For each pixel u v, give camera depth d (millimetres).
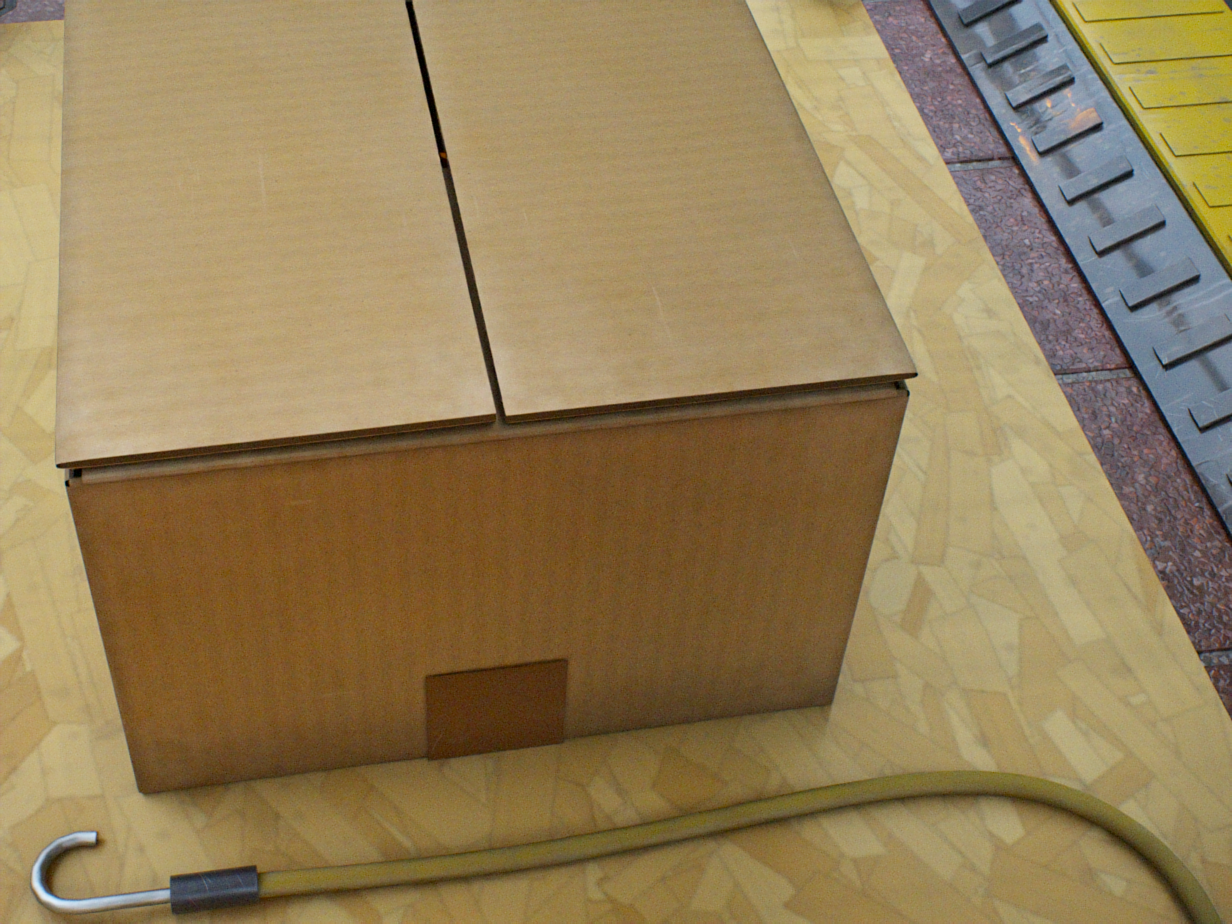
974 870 599
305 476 512
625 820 610
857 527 572
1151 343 1033
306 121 606
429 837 604
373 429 506
